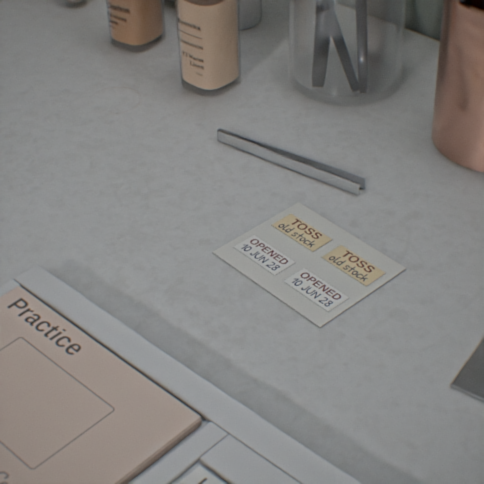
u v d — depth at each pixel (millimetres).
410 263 500
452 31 527
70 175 568
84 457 387
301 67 657
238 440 397
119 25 675
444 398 429
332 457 406
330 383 438
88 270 502
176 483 383
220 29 606
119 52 681
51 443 393
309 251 508
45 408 408
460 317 468
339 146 583
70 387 417
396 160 571
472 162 557
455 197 542
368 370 444
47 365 427
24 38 704
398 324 466
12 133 605
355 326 466
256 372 445
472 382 433
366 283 488
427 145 582
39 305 457
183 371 426
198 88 639
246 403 431
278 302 480
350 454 407
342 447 410
